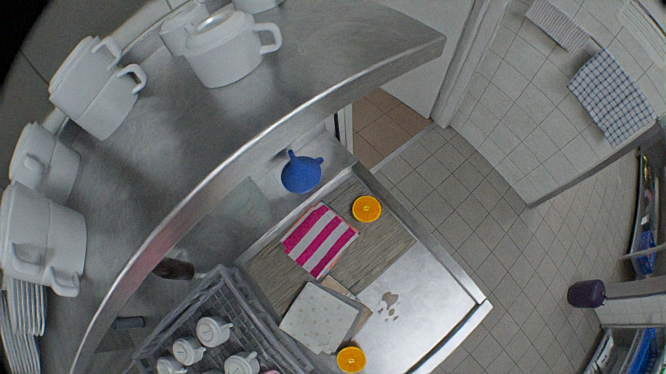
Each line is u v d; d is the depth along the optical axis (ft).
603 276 4.561
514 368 4.101
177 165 0.439
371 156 5.415
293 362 1.470
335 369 1.745
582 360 3.930
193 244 1.944
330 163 2.139
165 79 0.534
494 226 4.990
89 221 0.406
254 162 0.503
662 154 3.924
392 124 5.661
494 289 4.623
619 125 1.737
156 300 1.789
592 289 3.562
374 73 0.528
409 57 0.553
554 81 2.534
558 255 4.784
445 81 4.411
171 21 0.425
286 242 1.960
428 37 0.551
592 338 4.081
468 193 5.193
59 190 0.373
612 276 4.537
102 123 0.422
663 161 4.010
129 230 0.400
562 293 4.520
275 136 0.486
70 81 0.206
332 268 1.958
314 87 0.485
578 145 2.894
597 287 3.482
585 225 4.990
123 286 0.395
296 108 0.470
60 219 0.285
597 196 5.251
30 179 0.204
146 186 0.428
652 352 1.803
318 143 2.196
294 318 1.802
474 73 3.753
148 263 0.437
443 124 5.531
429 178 5.279
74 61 0.181
